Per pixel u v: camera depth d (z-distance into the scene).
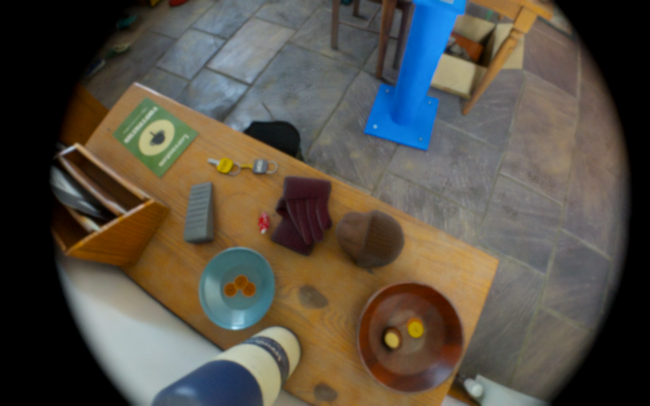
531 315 1.119
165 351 0.309
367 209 0.467
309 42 1.660
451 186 1.326
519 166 1.353
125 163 0.509
